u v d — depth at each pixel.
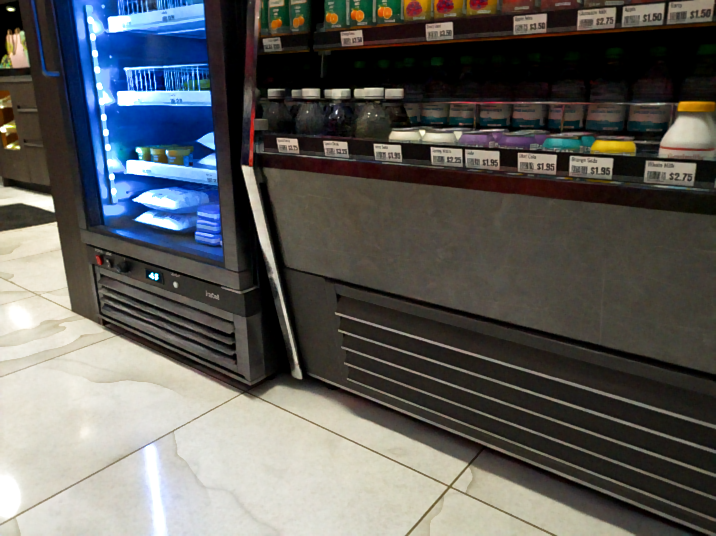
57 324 1.904
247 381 1.411
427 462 1.184
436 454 1.210
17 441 1.260
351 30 1.181
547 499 1.075
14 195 4.366
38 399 1.434
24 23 1.712
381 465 1.175
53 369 1.591
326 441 1.257
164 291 1.564
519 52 1.391
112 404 1.410
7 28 4.497
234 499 1.077
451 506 1.057
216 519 1.027
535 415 1.036
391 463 1.181
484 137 0.967
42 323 1.912
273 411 1.377
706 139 0.767
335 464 1.179
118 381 1.523
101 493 1.095
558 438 1.004
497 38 0.997
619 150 0.829
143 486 1.114
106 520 1.025
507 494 1.089
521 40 1.080
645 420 0.884
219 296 1.397
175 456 1.206
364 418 1.346
